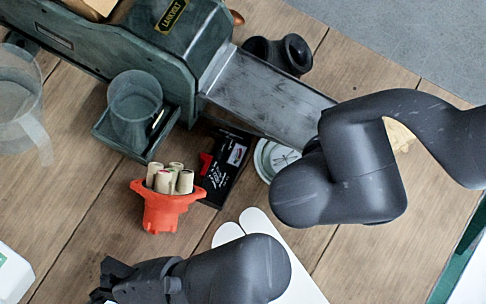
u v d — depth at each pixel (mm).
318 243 1772
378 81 1864
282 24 1886
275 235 1766
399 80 1866
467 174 1271
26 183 1775
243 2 1895
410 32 2877
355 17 2881
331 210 1391
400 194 1383
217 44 1673
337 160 1378
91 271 1737
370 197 1370
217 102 1712
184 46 1631
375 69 1870
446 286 2445
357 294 1750
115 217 1766
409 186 1810
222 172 1773
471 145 1255
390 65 1874
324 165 1432
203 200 1765
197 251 1757
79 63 1816
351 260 1766
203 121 1824
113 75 1784
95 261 1743
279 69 1727
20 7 1747
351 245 1774
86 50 1755
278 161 1801
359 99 1364
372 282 1757
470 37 2882
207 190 1762
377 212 1374
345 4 2891
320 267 1760
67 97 1824
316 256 1765
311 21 1891
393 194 1376
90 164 1791
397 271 1765
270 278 1291
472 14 2903
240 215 1775
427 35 2877
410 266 1768
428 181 1814
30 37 1832
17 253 1740
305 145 1557
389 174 1377
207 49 1658
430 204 1802
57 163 1788
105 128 1747
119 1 1687
